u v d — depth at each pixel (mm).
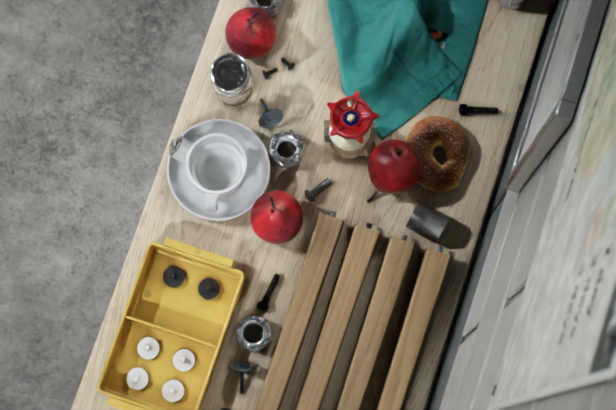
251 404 1827
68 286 2725
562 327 821
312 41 1923
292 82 1912
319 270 1826
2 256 2738
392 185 1810
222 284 1854
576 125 1112
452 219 1873
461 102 1904
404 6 1878
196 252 1826
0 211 2755
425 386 1830
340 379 1832
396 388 1798
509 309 1213
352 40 1914
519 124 1884
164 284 1854
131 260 1865
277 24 1928
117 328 1847
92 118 2791
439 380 1817
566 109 1190
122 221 2750
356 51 1912
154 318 1846
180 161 1855
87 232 2746
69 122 2790
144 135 2783
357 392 1798
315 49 1921
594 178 896
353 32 1917
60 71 2811
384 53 1884
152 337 1841
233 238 1870
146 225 1874
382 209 1876
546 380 816
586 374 685
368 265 1829
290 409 1825
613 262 714
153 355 1829
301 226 1836
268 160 1864
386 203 1878
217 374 1835
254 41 1856
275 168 1888
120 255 2736
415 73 1908
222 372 1835
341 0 1920
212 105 1906
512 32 1923
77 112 2794
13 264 2734
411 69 1907
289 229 1814
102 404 1828
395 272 1824
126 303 1854
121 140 2782
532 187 1368
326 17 1930
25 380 2690
